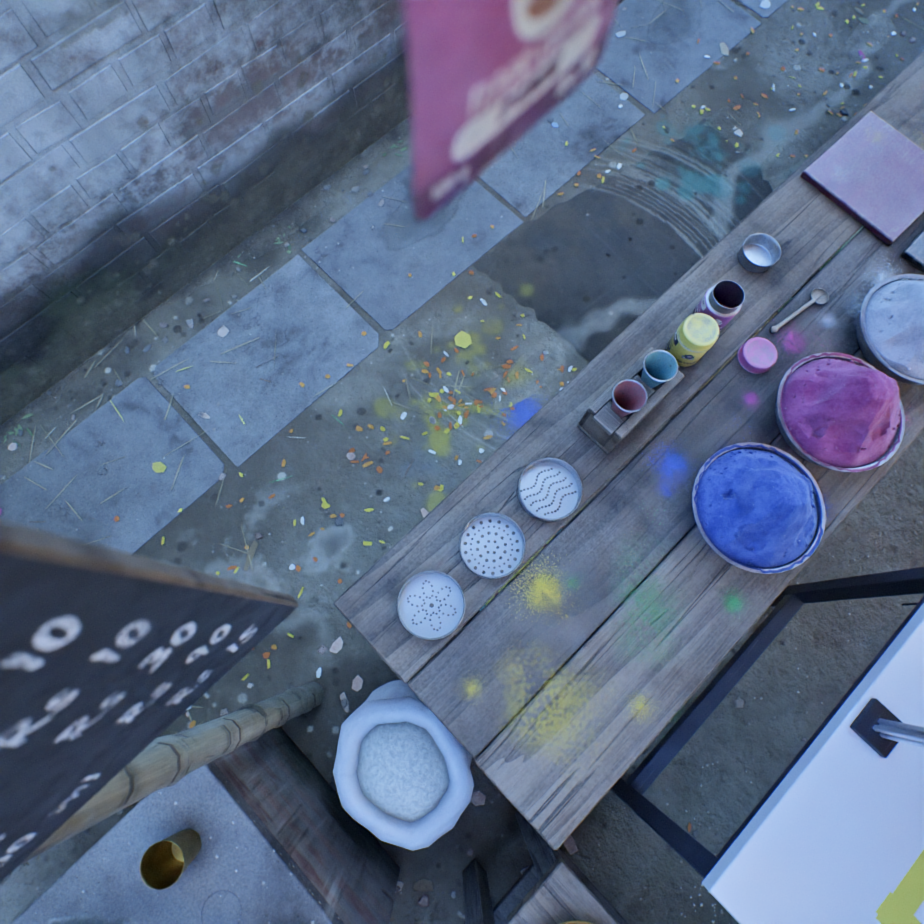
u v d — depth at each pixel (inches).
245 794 45.85
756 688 65.75
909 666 38.14
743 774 63.53
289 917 41.03
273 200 77.18
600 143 83.75
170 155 62.12
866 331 41.63
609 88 86.24
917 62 50.22
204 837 42.16
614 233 79.92
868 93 86.97
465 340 75.58
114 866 41.62
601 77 86.85
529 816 35.24
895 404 36.92
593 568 38.99
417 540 39.26
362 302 76.75
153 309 75.89
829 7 91.02
